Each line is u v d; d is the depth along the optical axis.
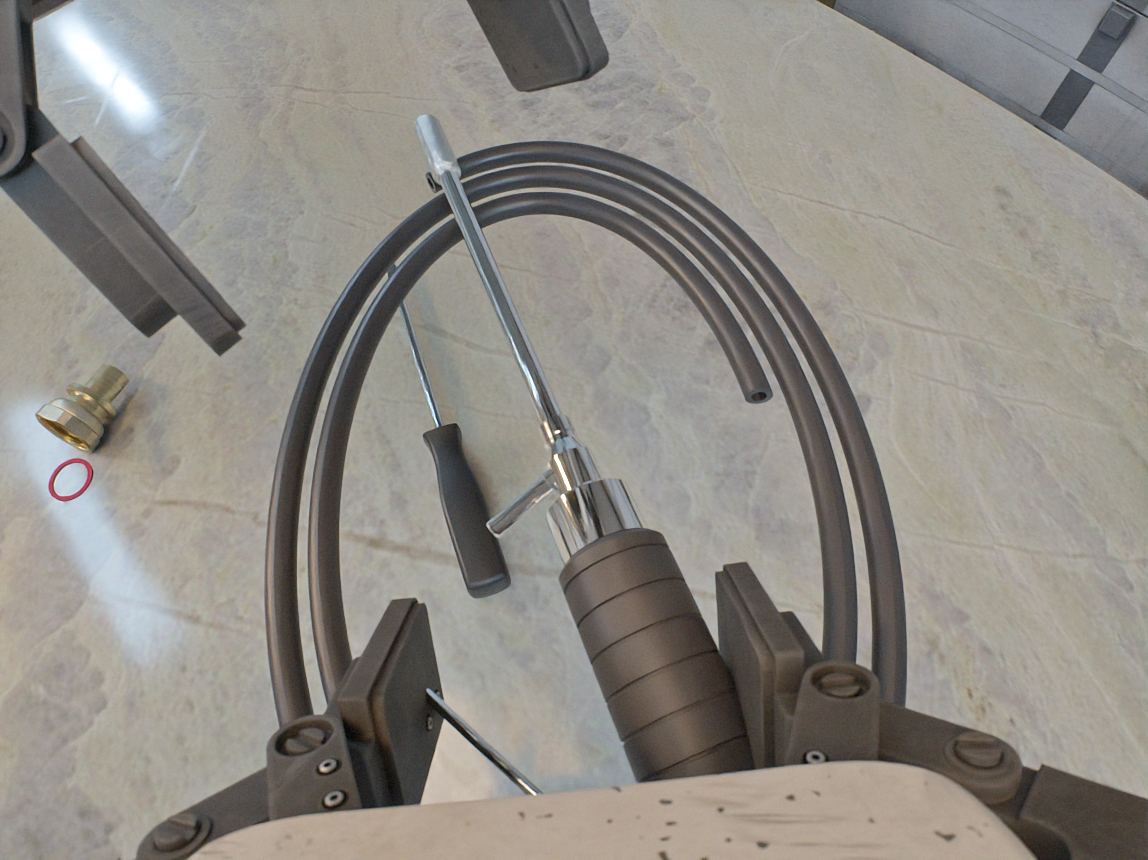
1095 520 0.402
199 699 0.347
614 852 0.066
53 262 0.494
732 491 0.410
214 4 0.669
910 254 0.507
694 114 0.582
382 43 0.630
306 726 0.108
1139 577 0.384
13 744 0.331
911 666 0.360
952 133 0.580
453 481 0.385
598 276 0.490
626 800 0.075
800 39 0.644
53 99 0.594
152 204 0.523
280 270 0.490
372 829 0.074
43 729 0.335
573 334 0.465
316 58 0.618
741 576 0.138
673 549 0.392
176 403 0.434
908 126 0.582
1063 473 0.418
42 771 0.325
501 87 0.596
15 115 0.085
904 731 0.097
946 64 1.782
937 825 0.065
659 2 0.671
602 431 0.429
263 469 0.413
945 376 0.453
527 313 0.473
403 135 0.563
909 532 0.398
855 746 0.088
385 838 0.072
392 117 0.575
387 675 0.117
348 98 0.588
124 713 0.342
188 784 0.326
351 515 0.399
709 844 0.066
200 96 0.591
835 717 0.095
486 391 0.442
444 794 0.328
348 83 0.599
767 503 0.406
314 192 0.529
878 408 0.440
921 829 0.065
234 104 0.585
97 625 0.364
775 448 0.424
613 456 0.420
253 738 0.338
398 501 0.404
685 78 0.607
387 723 0.111
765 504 0.406
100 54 0.629
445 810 0.076
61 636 0.360
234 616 0.369
